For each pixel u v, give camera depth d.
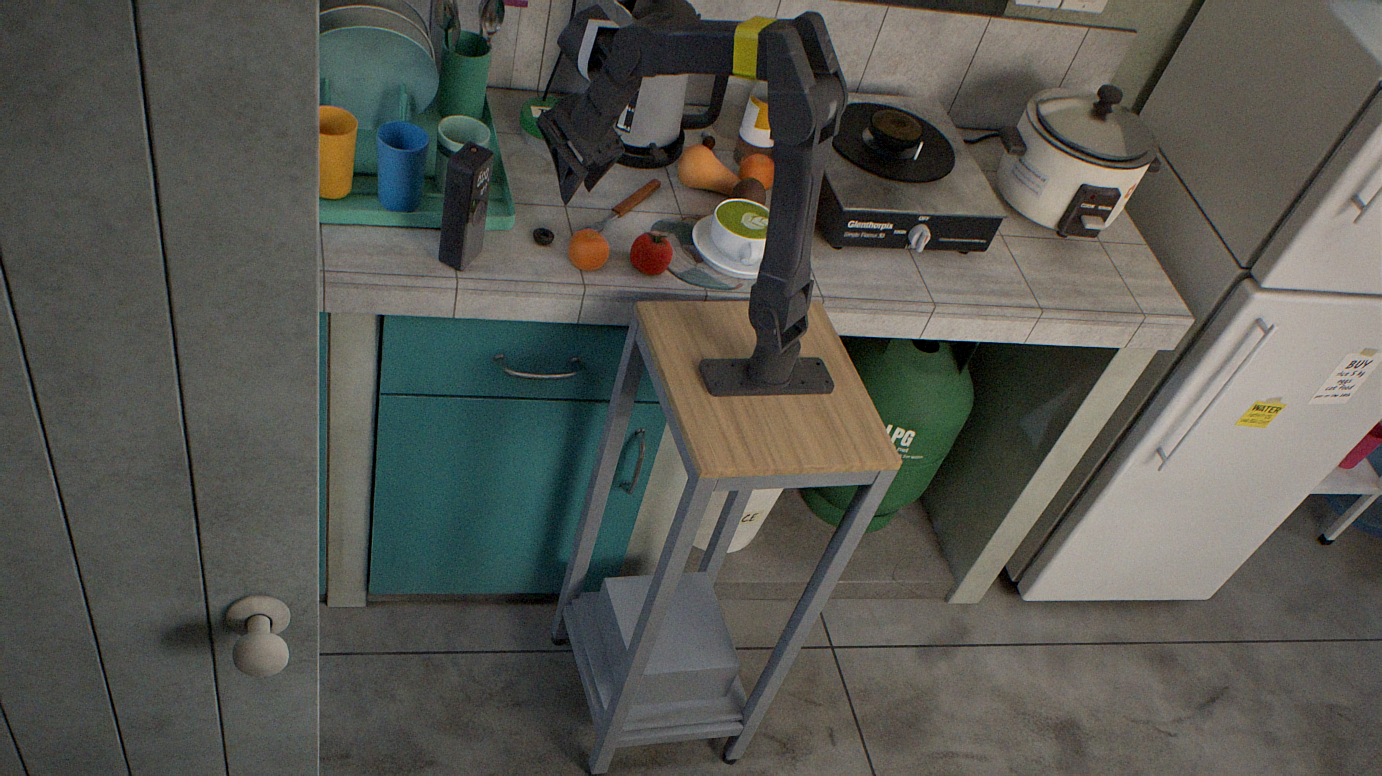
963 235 2.015
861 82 2.199
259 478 1.016
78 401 0.918
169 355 0.897
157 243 0.819
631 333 1.857
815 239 2.023
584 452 2.159
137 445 0.964
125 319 0.865
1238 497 2.513
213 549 1.079
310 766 1.413
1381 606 2.985
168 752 1.338
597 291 1.858
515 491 2.219
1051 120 2.040
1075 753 2.566
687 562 2.600
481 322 1.891
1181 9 2.177
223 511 1.041
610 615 2.262
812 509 2.744
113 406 0.927
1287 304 2.077
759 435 1.707
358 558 2.340
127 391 0.918
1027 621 2.756
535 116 2.012
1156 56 2.247
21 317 0.849
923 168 2.027
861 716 2.526
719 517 2.298
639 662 2.018
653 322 1.806
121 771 1.353
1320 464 2.458
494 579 2.423
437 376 1.969
